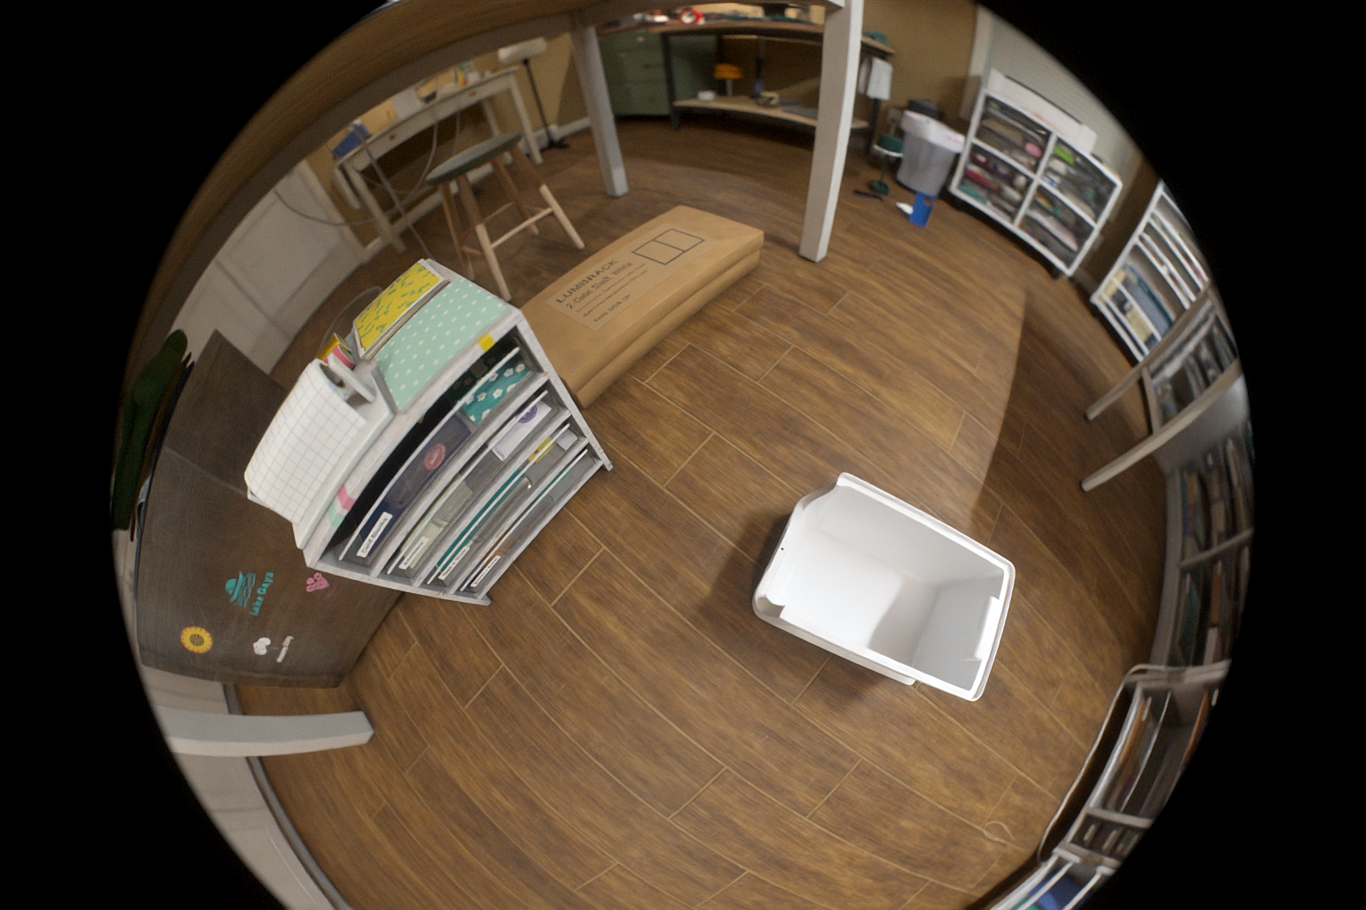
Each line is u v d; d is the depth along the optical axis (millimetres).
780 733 504
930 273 862
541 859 424
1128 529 504
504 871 405
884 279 848
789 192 1070
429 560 426
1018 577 537
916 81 702
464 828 443
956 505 607
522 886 391
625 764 503
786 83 1180
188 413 129
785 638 561
